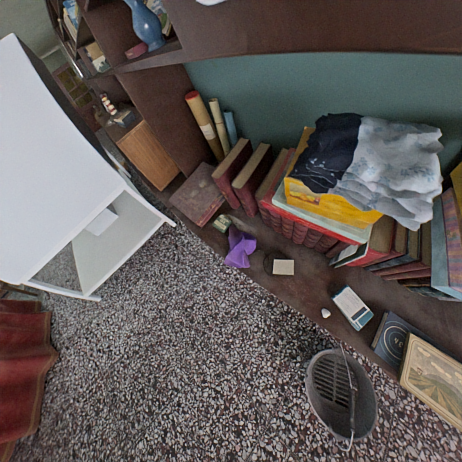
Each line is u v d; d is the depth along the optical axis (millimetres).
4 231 458
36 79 601
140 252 1194
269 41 114
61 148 710
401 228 168
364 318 157
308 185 205
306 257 373
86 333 583
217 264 941
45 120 648
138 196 1066
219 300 711
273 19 101
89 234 1264
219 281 827
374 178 130
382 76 235
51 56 3435
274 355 355
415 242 134
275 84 468
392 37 53
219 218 622
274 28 105
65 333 569
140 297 828
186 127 781
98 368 388
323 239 303
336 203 186
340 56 288
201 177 778
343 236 207
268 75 467
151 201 1694
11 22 1220
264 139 661
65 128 722
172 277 937
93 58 989
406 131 128
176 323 629
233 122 697
